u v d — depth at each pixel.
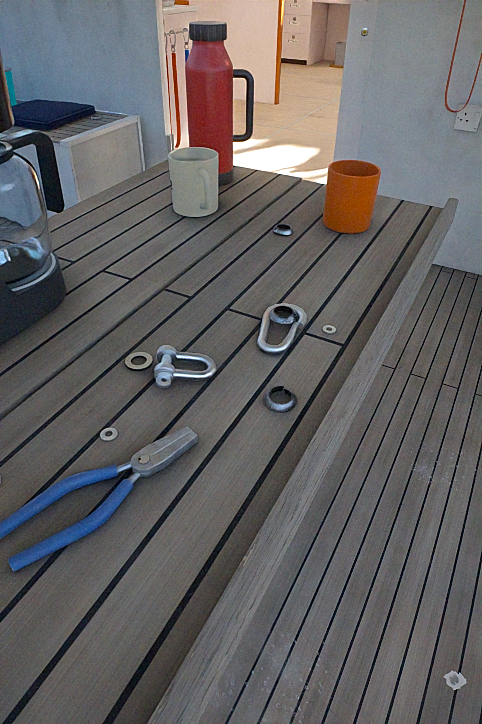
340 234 0.815
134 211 0.876
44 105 2.528
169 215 0.863
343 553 1.189
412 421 1.526
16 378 0.534
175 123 2.866
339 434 0.467
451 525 1.248
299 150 3.588
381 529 1.240
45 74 2.716
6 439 0.468
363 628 1.056
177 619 0.346
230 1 4.346
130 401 0.511
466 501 1.304
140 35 2.342
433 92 1.920
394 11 1.832
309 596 1.109
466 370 1.713
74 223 0.837
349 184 0.764
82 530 0.386
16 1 2.545
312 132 3.950
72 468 0.444
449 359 1.759
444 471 1.379
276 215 0.867
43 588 0.361
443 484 1.345
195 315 0.630
